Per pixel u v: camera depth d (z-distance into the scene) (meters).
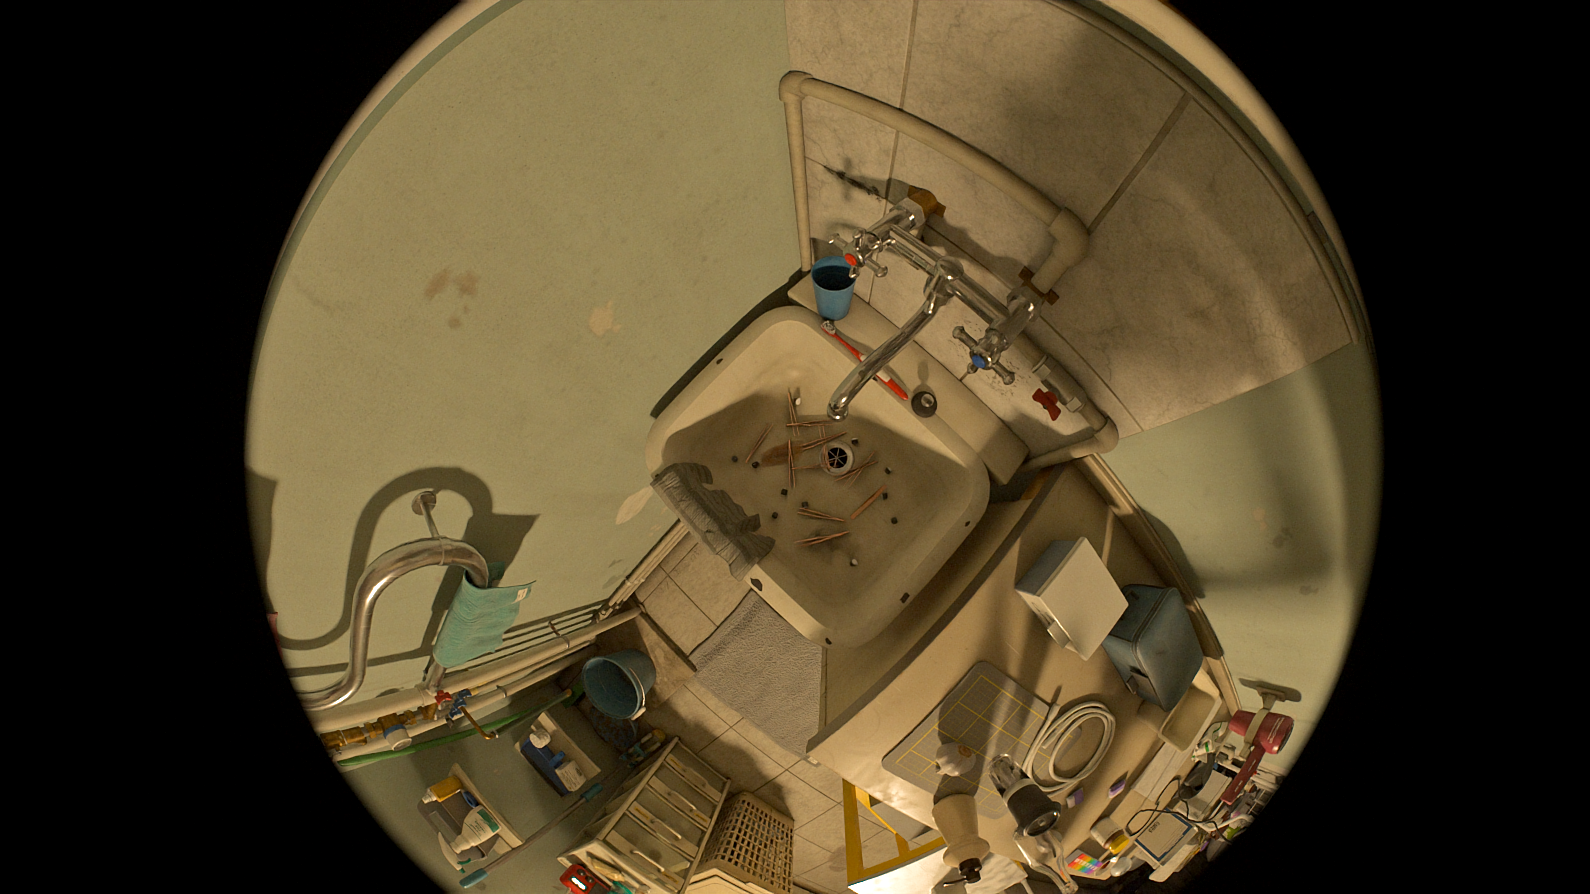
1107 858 0.285
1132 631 0.345
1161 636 0.315
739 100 0.268
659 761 0.985
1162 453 0.317
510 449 0.379
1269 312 0.102
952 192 0.299
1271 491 0.170
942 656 0.439
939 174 0.290
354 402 0.137
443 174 0.112
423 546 0.231
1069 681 0.418
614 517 0.776
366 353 0.133
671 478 0.565
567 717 1.120
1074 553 0.380
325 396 0.100
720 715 1.218
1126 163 0.140
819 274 0.553
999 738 0.406
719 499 0.645
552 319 0.318
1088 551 0.379
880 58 0.199
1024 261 0.304
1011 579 0.453
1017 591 0.443
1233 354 0.158
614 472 0.651
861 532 0.716
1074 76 0.111
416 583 0.302
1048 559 0.428
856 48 0.199
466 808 0.309
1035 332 0.370
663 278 0.416
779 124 0.334
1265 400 0.146
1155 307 0.211
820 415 0.758
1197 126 0.066
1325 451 0.082
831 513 0.724
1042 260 0.285
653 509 0.940
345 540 0.158
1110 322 0.268
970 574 0.521
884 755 0.414
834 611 0.600
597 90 0.161
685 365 0.605
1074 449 0.433
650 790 0.826
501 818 0.348
